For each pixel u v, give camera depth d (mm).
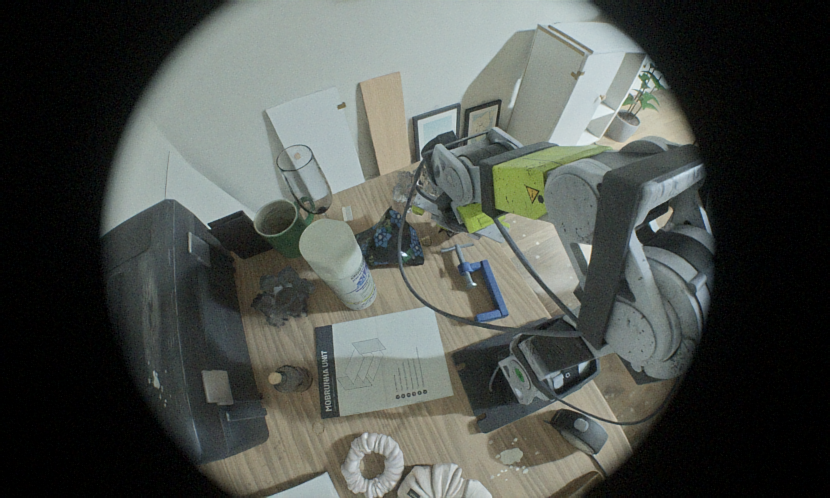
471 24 1047
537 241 1378
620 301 130
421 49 1062
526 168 176
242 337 440
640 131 1793
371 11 860
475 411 384
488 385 401
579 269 154
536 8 1075
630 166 113
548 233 1399
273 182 1294
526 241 1380
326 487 333
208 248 431
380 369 424
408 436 379
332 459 365
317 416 395
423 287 490
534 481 339
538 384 265
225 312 418
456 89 1313
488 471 351
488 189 228
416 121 1348
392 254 482
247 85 885
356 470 348
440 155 285
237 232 459
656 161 112
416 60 1096
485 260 486
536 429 375
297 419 393
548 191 154
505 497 332
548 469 346
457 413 392
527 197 186
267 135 1082
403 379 416
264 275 511
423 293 484
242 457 363
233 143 1037
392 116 1236
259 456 365
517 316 459
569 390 255
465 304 472
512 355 322
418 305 474
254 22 729
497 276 495
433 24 988
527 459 355
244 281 506
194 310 337
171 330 287
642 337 121
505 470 350
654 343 114
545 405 382
